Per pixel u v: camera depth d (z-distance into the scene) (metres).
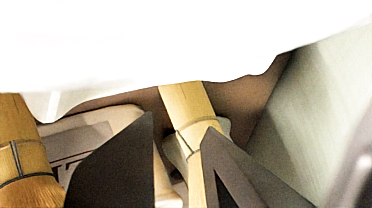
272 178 0.160
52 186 0.238
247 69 0.241
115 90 0.196
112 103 0.314
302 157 0.415
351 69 0.303
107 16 0.061
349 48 0.297
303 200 0.153
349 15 0.089
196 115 0.308
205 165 0.181
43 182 0.236
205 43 0.078
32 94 0.188
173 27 0.069
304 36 0.090
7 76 0.064
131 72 0.077
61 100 0.178
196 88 0.314
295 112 0.397
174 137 0.394
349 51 0.298
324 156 0.378
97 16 0.060
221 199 0.170
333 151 0.362
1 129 0.235
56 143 0.297
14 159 0.229
